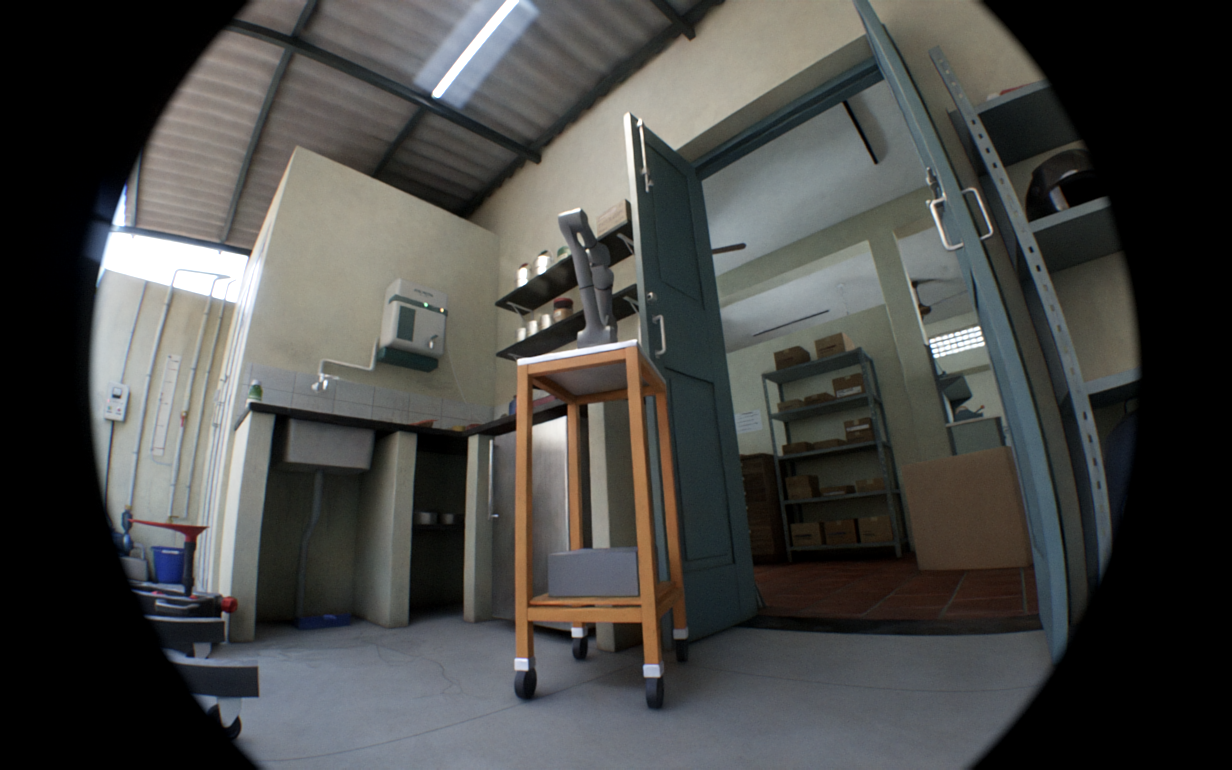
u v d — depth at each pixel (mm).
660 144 2113
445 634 1672
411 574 2324
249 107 2364
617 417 1636
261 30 1844
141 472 2822
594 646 1451
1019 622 1116
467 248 3125
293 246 2264
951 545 2315
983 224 1282
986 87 1307
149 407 2962
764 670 1090
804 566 3306
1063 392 1073
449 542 2526
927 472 2491
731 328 6658
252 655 1230
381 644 1494
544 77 2605
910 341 3689
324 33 2050
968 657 947
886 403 3778
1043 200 972
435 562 2436
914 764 548
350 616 2009
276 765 579
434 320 2592
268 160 2858
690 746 721
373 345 2455
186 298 3313
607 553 1085
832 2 1776
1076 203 1048
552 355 1207
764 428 4509
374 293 2553
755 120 2102
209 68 2013
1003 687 723
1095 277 1043
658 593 1073
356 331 2426
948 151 1382
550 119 2970
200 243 3359
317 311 2292
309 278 2295
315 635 1584
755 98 1982
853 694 864
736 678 1052
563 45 2447
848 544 3437
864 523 3422
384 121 2719
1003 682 747
